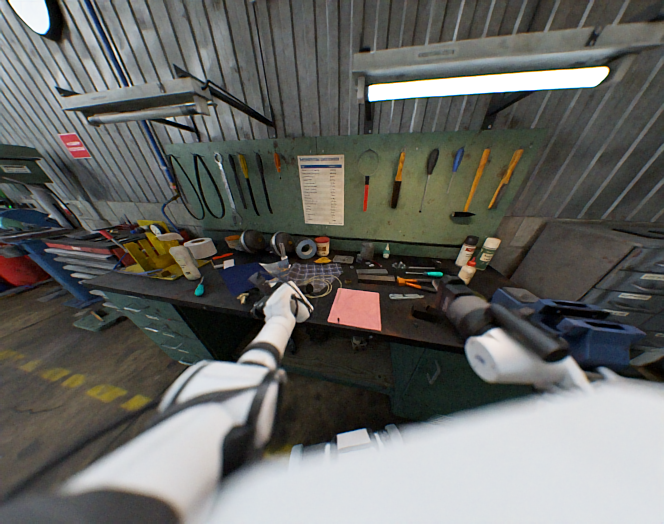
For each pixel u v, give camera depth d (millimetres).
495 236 940
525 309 321
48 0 750
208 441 133
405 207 917
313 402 1004
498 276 853
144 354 1265
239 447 145
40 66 939
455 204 861
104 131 1069
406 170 825
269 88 797
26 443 810
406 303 654
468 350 272
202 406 160
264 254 1086
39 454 779
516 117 682
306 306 402
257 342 273
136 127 1014
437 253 1038
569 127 666
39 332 1427
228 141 916
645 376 1143
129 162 1163
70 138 1141
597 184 744
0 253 1345
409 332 526
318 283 777
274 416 201
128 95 509
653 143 646
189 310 807
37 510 69
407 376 721
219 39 738
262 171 923
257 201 1075
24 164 1095
